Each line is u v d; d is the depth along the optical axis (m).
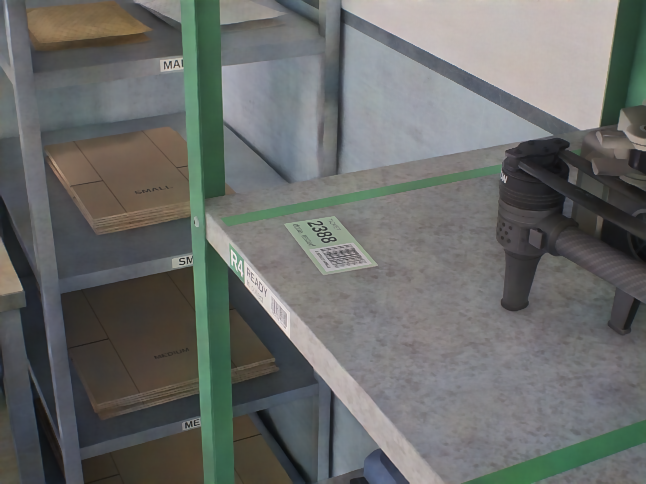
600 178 0.670
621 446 0.627
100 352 2.166
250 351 2.181
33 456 1.899
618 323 0.744
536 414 0.655
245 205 0.934
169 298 2.377
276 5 1.976
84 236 1.891
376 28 1.685
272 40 1.753
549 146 0.715
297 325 0.762
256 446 2.465
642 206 0.639
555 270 0.832
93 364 2.125
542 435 0.636
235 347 2.194
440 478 0.598
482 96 1.440
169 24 1.831
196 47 0.843
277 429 2.565
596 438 0.633
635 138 0.634
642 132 0.636
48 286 1.736
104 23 1.735
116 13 1.811
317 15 1.882
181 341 2.211
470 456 0.616
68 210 1.991
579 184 0.744
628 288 0.655
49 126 2.385
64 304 2.343
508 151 0.705
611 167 0.651
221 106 0.915
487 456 0.616
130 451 2.439
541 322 0.758
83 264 1.793
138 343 2.201
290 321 0.774
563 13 1.244
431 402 0.665
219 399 1.063
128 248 1.851
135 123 2.435
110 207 1.945
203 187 0.905
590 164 0.695
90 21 1.746
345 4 1.771
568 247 0.695
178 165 2.138
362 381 0.685
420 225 0.903
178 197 1.992
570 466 0.609
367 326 0.748
